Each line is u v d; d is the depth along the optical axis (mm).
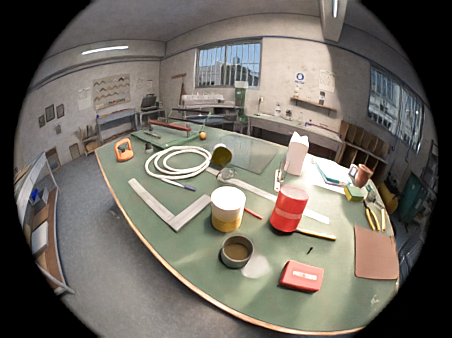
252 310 145
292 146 527
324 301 123
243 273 222
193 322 433
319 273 176
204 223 336
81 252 572
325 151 2072
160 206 363
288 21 1272
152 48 2670
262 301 161
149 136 847
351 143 1368
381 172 1091
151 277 691
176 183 459
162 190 432
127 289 520
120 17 759
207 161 592
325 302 120
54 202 706
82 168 1794
